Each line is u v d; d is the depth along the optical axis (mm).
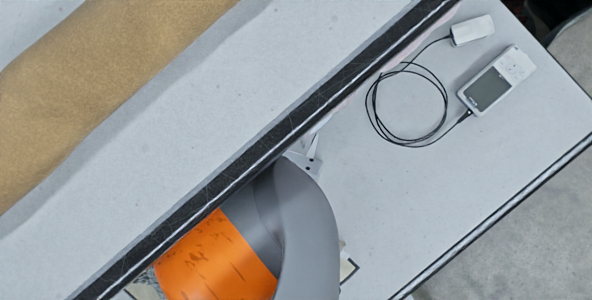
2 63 356
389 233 843
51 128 312
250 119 340
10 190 319
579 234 1564
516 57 804
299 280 400
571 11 1418
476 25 816
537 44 831
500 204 830
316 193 468
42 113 310
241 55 342
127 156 347
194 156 343
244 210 442
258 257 438
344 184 851
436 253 836
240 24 342
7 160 312
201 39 344
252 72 341
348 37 336
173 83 345
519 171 828
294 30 339
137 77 315
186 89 344
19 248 352
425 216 839
